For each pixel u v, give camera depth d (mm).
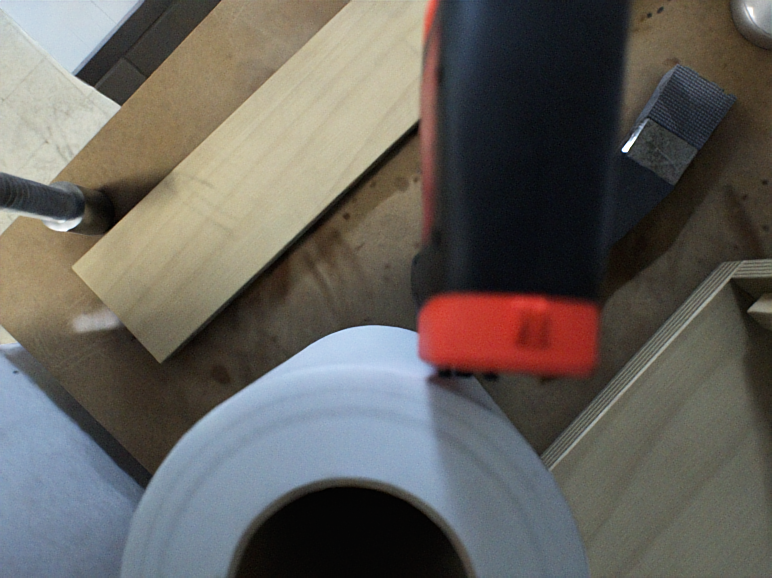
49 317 214
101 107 1074
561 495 102
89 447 229
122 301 204
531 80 56
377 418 103
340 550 167
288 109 203
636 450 191
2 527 169
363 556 167
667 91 195
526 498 102
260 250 202
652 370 191
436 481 102
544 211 56
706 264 206
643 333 206
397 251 210
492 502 102
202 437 105
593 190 56
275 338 211
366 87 202
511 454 102
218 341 211
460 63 58
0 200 158
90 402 213
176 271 203
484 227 56
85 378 213
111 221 212
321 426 103
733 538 189
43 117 1078
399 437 102
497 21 57
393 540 175
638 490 191
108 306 204
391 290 210
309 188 202
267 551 130
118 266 204
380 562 163
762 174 205
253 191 203
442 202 61
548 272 56
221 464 104
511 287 56
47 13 226
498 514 102
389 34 202
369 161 202
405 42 202
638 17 208
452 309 59
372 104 202
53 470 203
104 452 233
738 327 190
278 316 211
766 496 189
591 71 56
